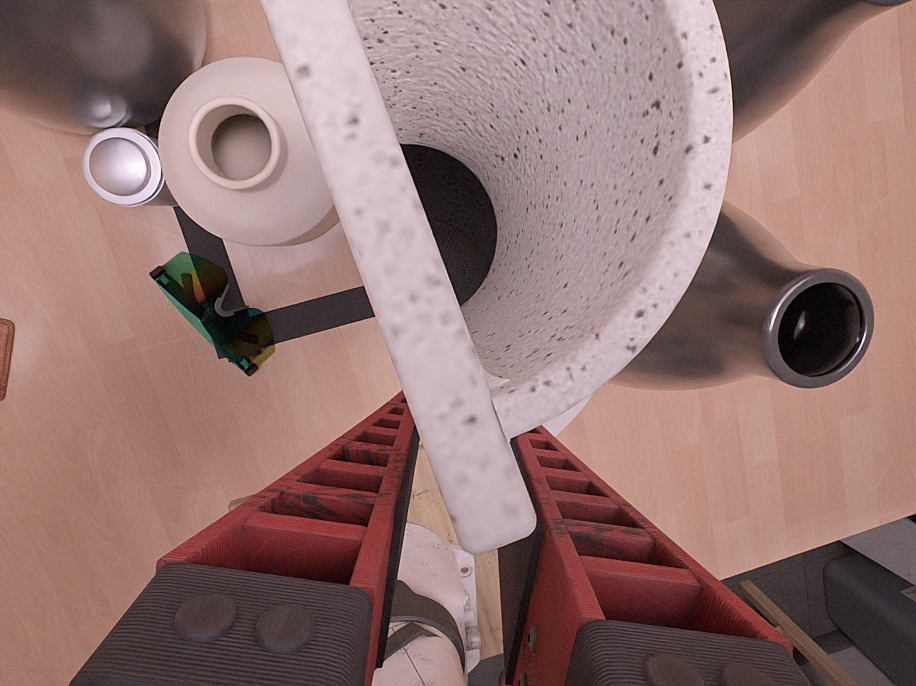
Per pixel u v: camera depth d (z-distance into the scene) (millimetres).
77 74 357
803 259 651
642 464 676
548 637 59
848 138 629
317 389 604
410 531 623
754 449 693
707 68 56
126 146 431
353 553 59
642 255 58
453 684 449
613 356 55
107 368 570
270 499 64
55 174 529
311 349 594
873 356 690
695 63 56
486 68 88
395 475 75
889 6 271
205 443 599
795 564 1795
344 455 84
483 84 92
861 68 614
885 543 1381
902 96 627
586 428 656
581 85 74
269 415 602
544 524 69
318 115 54
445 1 79
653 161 62
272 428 606
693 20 56
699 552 712
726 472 694
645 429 667
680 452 680
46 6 309
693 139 56
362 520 67
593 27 67
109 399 577
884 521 743
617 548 67
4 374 554
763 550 725
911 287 678
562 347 58
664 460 679
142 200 447
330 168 54
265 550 59
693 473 688
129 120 433
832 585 1777
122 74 380
